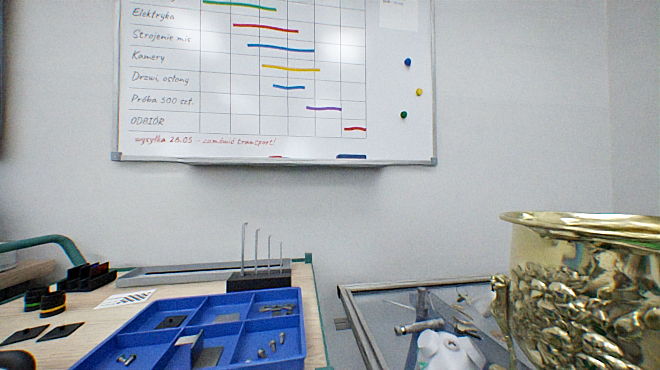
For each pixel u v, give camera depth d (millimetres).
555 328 233
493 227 902
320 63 794
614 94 991
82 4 693
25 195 659
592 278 212
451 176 878
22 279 574
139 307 449
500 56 925
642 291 187
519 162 928
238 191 752
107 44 701
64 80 681
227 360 304
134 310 438
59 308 428
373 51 826
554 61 967
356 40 816
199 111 728
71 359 312
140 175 708
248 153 749
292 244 776
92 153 688
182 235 723
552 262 244
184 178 727
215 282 568
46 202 667
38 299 442
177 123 717
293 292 472
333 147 794
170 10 721
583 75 989
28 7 671
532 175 936
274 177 772
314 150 784
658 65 869
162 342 337
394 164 842
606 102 1006
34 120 667
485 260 893
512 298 301
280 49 772
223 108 739
